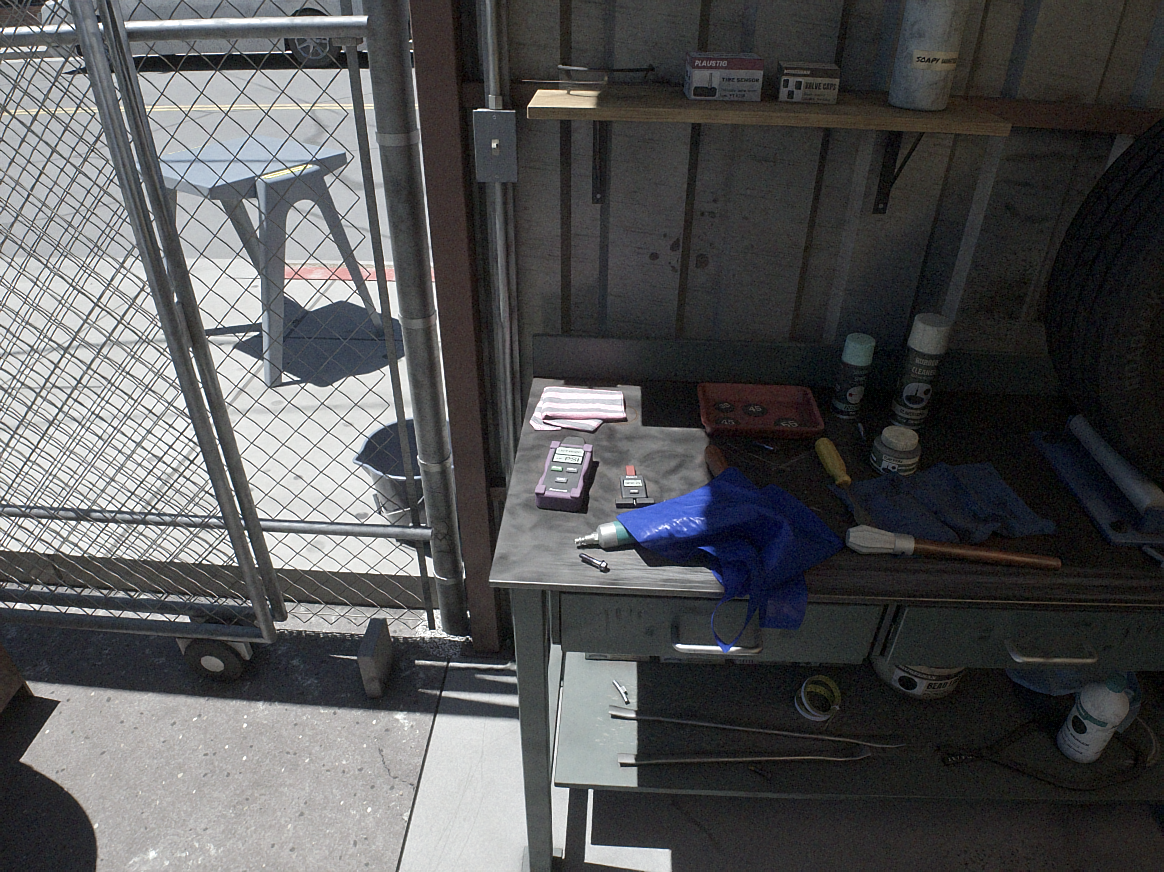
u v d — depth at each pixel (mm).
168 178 2639
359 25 1164
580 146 1358
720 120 1074
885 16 1206
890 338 1508
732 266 1445
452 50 1195
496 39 1165
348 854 1547
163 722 1801
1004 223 1365
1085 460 1253
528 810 1374
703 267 1472
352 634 2050
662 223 1406
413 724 1817
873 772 1479
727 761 1491
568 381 1481
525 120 1317
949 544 1052
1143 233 911
